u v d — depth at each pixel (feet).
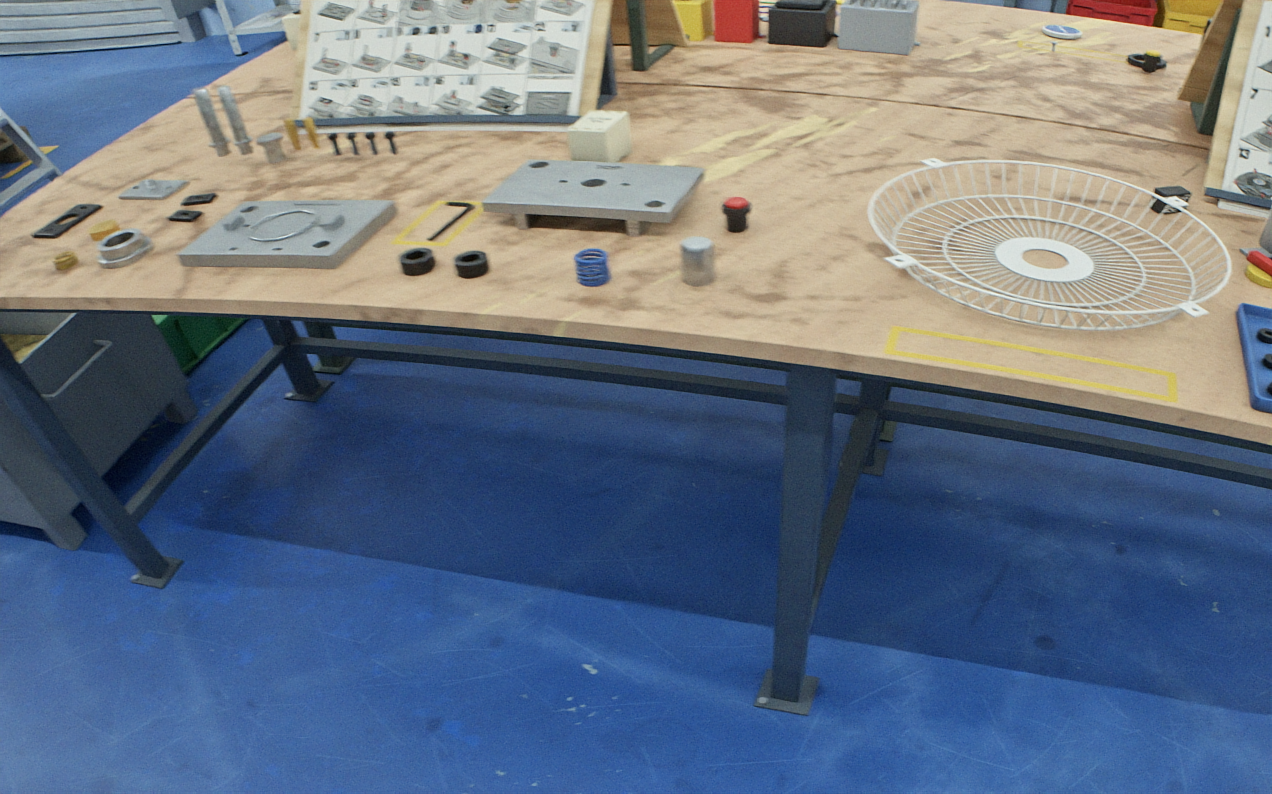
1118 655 5.129
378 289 3.091
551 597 5.496
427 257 3.089
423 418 6.496
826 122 3.833
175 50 13.321
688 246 2.877
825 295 2.953
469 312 2.972
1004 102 4.016
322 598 5.554
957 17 4.949
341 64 3.874
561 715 5.023
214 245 3.274
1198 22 9.133
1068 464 6.031
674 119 3.889
